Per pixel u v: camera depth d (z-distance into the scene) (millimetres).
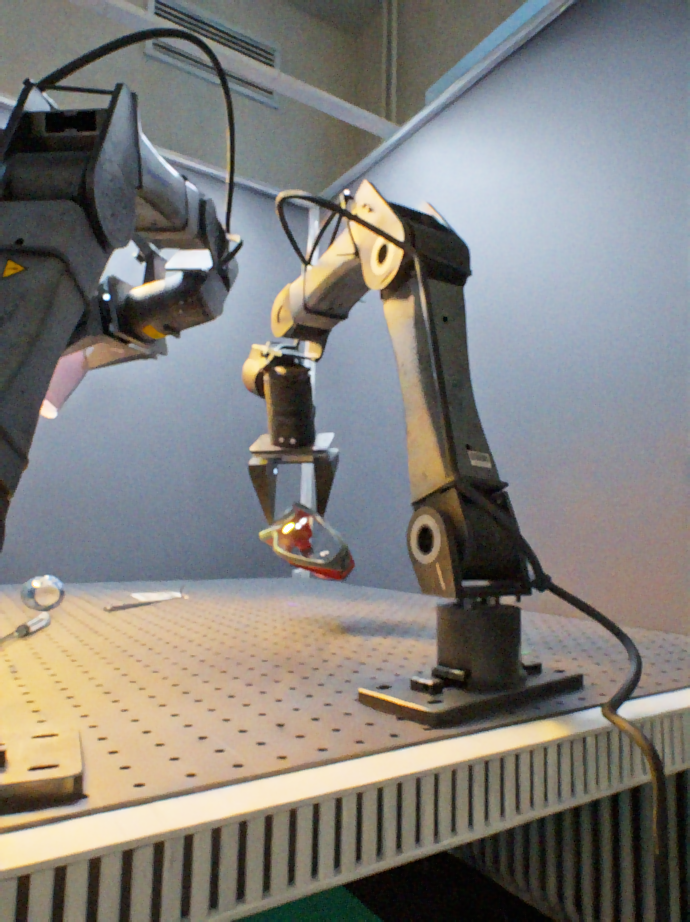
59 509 1303
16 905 233
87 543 1328
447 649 469
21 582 1256
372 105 2482
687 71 849
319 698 457
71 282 400
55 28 1981
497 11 1918
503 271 1106
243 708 428
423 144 1325
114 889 249
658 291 860
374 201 593
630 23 928
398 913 1643
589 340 947
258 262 1597
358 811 315
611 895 1269
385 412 1368
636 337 883
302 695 465
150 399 1423
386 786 322
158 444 1425
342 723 400
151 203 565
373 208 594
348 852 307
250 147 2319
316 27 2519
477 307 1153
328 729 387
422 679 440
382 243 576
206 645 652
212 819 271
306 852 295
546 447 999
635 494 866
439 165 1276
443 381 493
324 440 850
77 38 2015
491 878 1555
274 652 623
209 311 713
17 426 346
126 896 254
